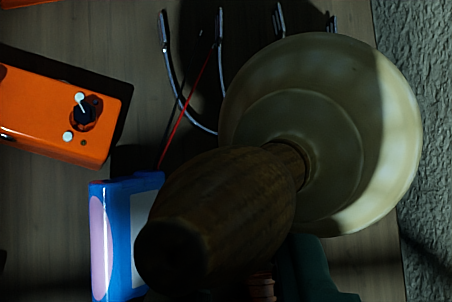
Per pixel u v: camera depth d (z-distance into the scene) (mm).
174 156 387
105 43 387
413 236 446
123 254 321
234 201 101
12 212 351
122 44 391
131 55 391
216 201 99
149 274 93
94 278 319
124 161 376
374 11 493
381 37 484
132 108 384
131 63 390
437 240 419
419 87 437
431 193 425
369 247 415
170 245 91
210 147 395
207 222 94
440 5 411
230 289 381
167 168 384
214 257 92
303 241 135
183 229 90
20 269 346
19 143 343
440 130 415
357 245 413
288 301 109
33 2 372
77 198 363
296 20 433
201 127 379
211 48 401
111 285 317
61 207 360
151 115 387
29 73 333
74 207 362
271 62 231
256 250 104
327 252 405
